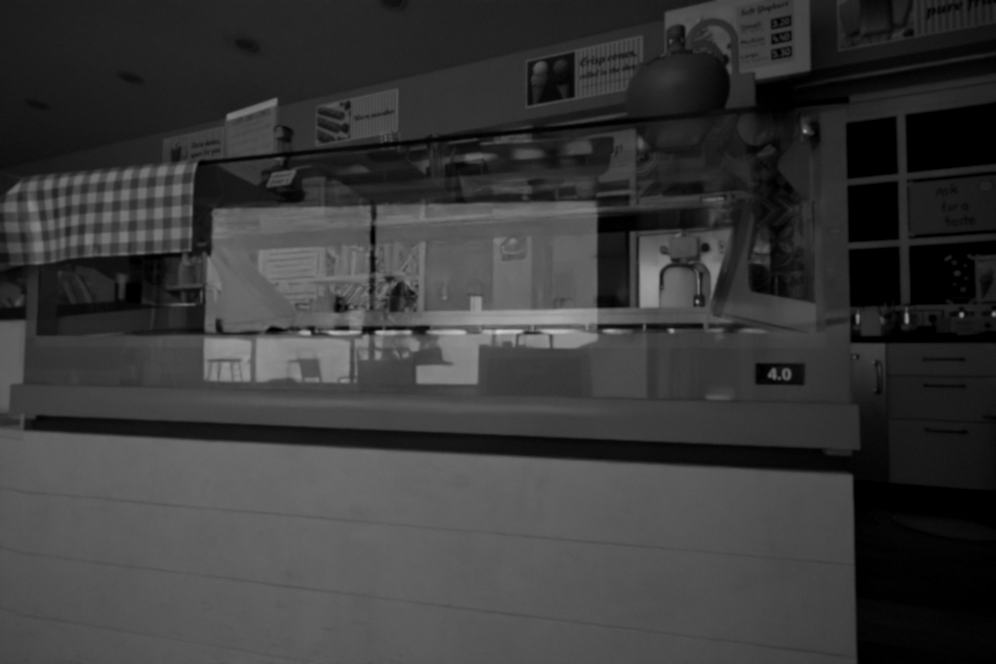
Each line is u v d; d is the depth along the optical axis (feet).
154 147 18.069
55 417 3.729
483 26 12.114
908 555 6.651
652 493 2.694
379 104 14.597
